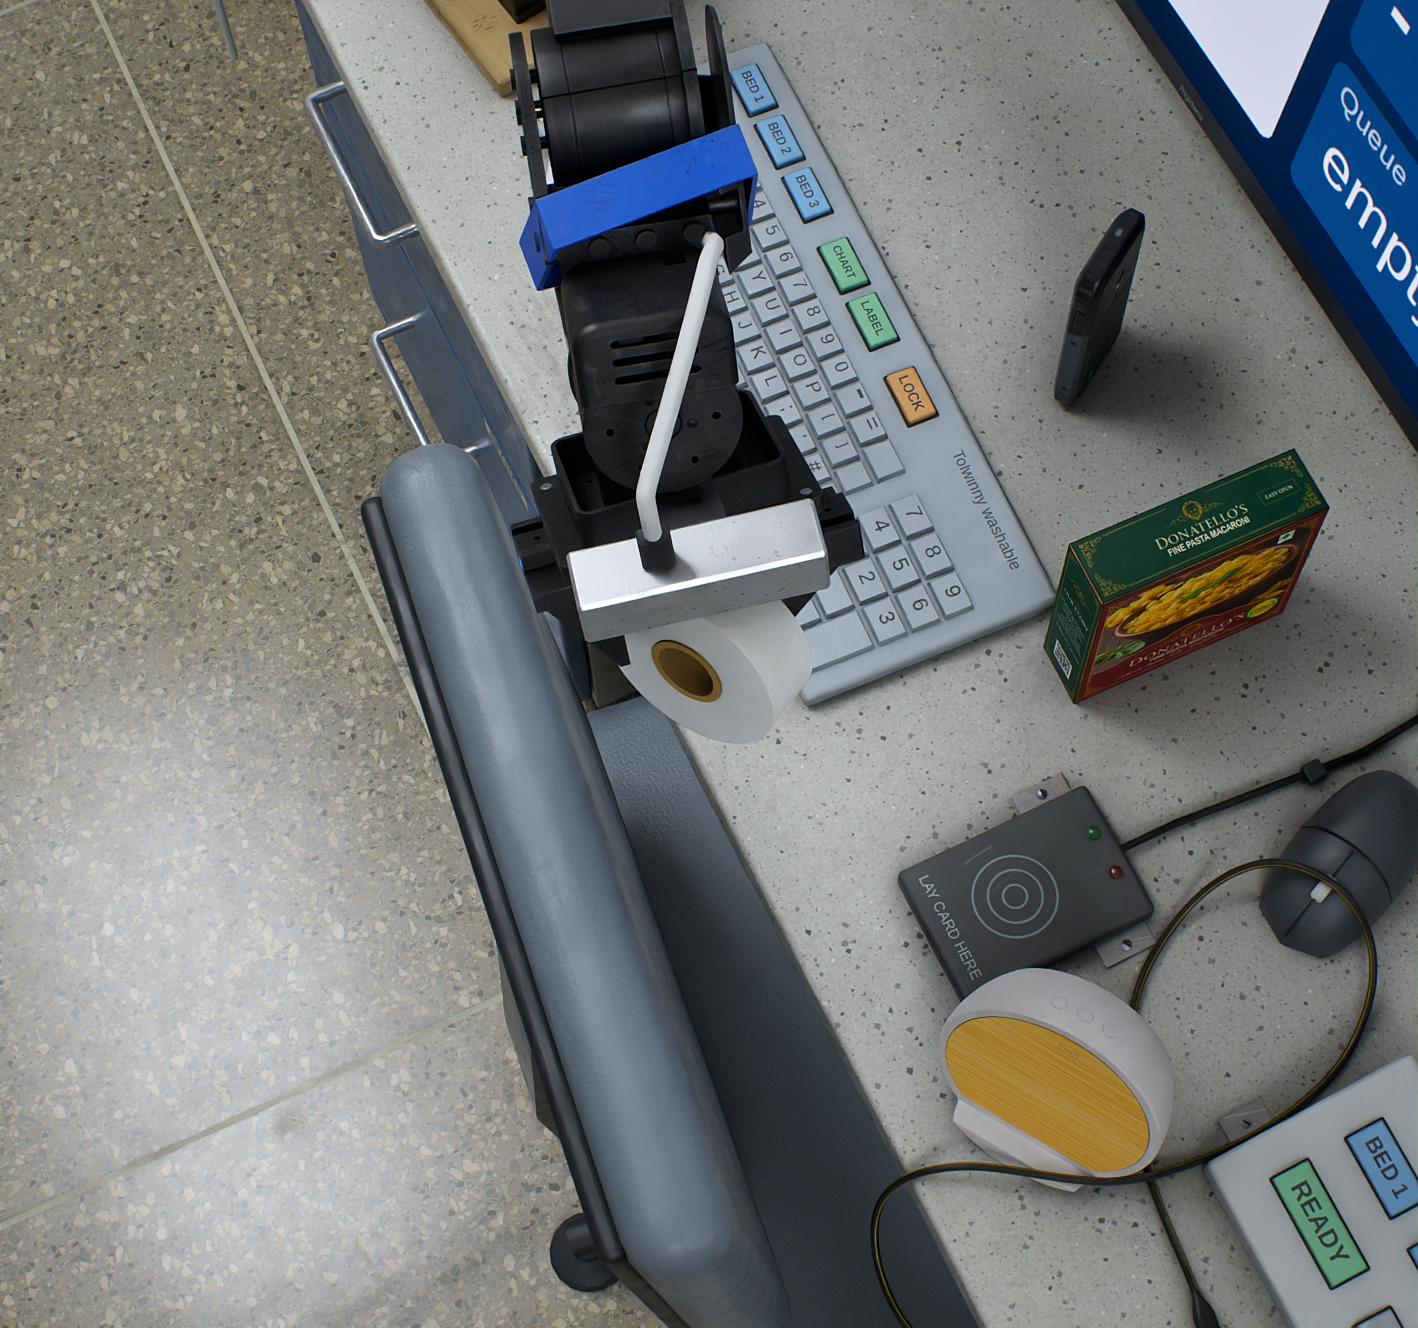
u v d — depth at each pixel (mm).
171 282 2355
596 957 1084
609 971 1082
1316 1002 1313
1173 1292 1258
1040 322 1471
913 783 1365
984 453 1439
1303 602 1400
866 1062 1307
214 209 2385
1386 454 1434
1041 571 1398
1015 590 1393
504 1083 2059
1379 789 1320
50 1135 2049
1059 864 1331
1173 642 1359
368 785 2160
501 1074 2062
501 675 1134
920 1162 1286
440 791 2157
